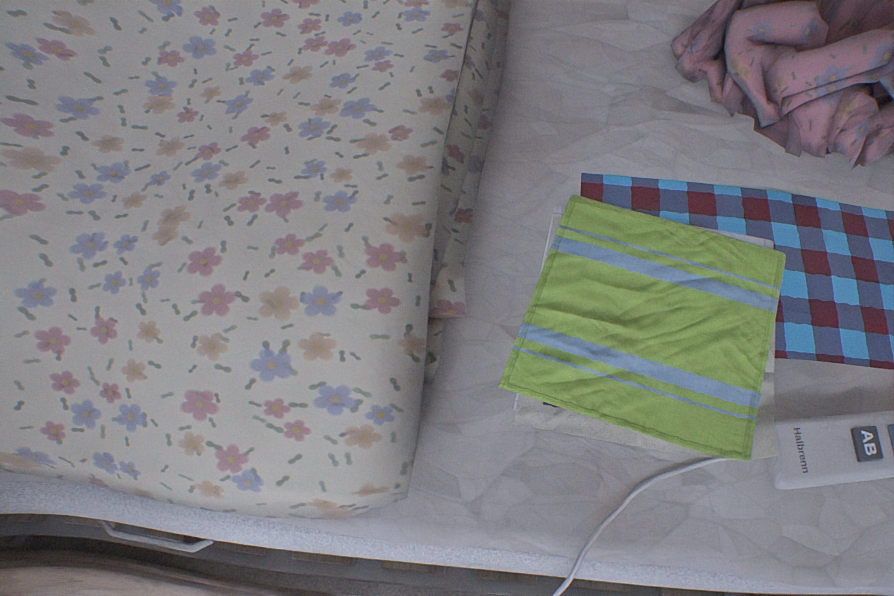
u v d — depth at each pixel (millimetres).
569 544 418
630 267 497
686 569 418
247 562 555
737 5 578
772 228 514
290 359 377
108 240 400
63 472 410
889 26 511
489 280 500
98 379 386
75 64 468
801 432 425
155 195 417
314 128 434
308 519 428
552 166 543
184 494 397
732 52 527
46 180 423
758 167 542
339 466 376
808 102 497
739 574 409
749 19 531
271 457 379
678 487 432
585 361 467
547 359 469
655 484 433
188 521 438
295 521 428
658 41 611
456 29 464
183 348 381
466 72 506
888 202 528
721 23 571
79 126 446
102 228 404
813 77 485
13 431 393
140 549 932
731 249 501
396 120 430
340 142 426
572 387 459
